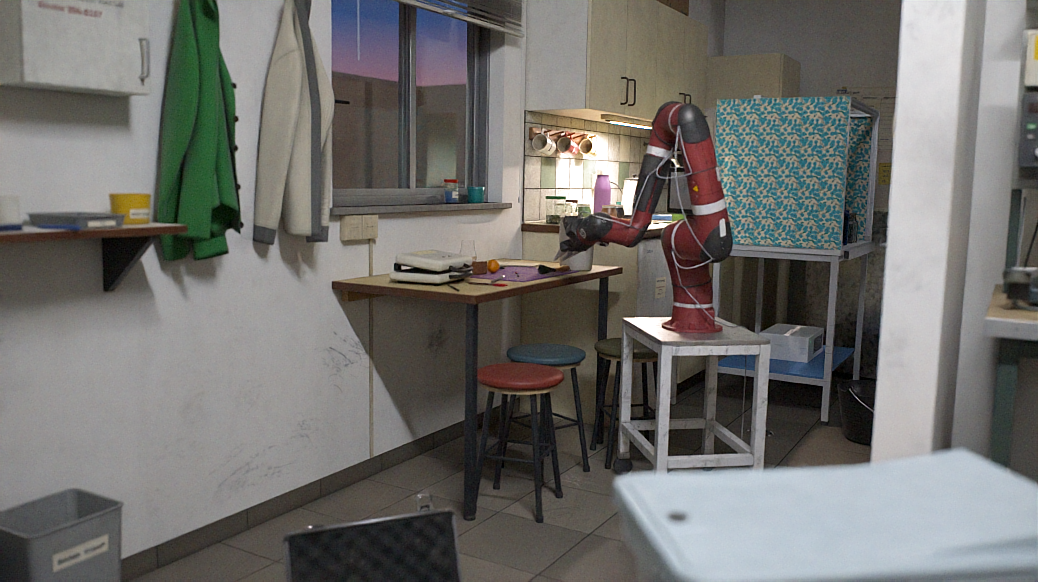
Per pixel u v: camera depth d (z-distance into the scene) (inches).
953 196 72.05
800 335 170.52
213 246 93.97
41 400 82.38
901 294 72.70
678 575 33.01
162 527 95.62
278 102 100.86
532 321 159.87
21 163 78.93
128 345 90.19
